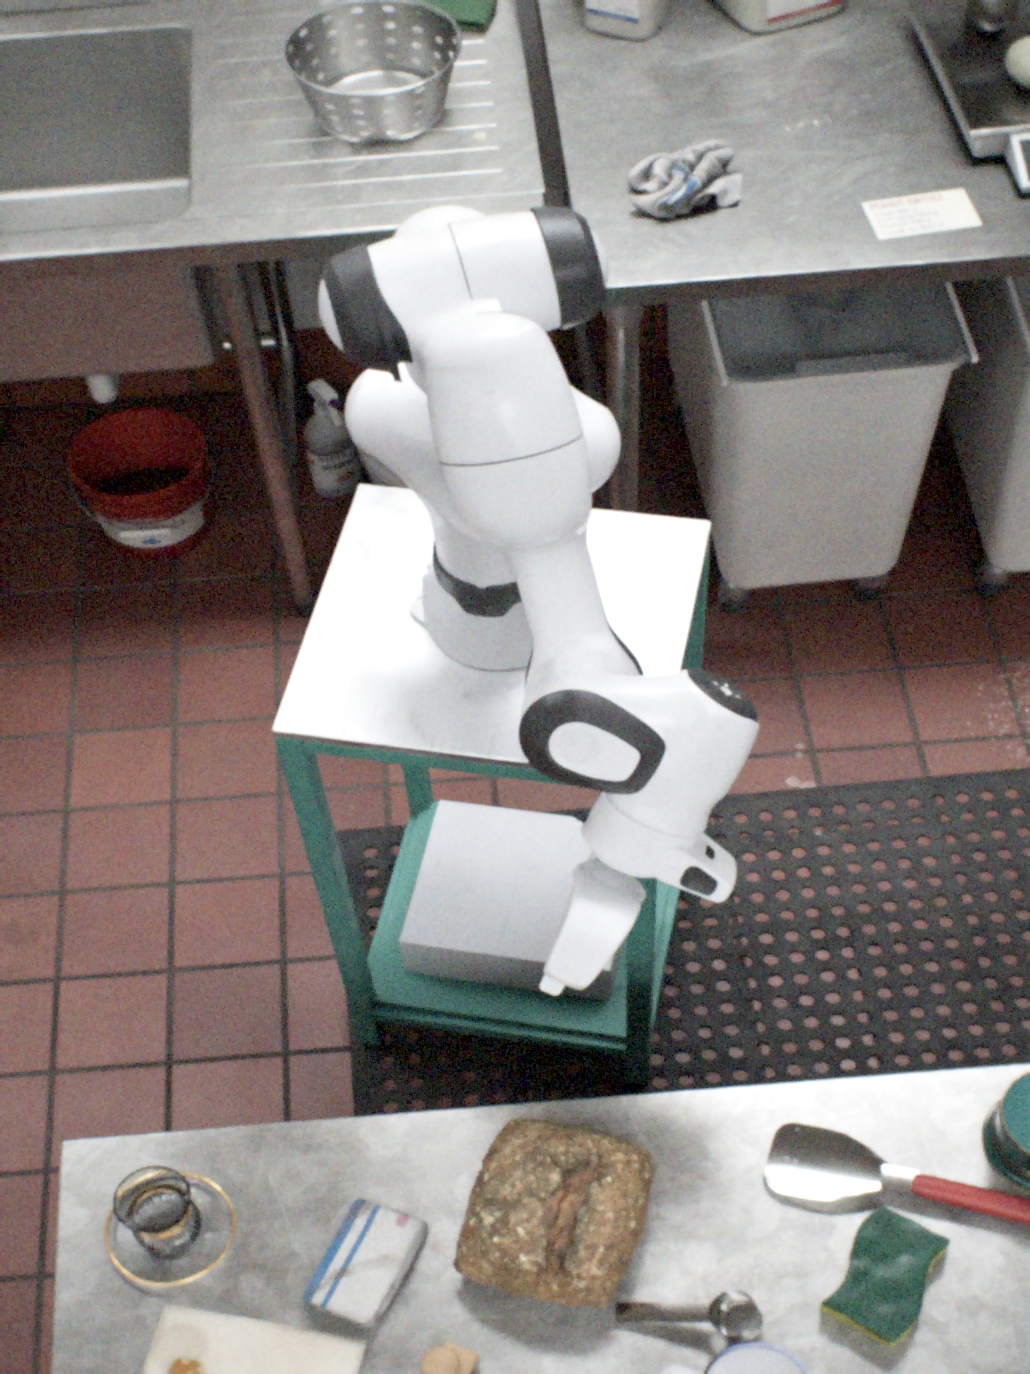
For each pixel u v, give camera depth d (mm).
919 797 3047
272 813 3087
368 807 3086
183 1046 2852
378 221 2558
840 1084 1809
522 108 2687
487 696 2115
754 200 2552
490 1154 1728
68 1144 1806
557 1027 2679
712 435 2973
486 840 2745
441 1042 2832
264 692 3230
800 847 3007
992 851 2984
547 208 1560
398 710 2109
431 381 1509
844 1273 1704
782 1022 2834
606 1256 1657
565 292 1543
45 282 2659
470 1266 1679
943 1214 1732
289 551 3156
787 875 2974
